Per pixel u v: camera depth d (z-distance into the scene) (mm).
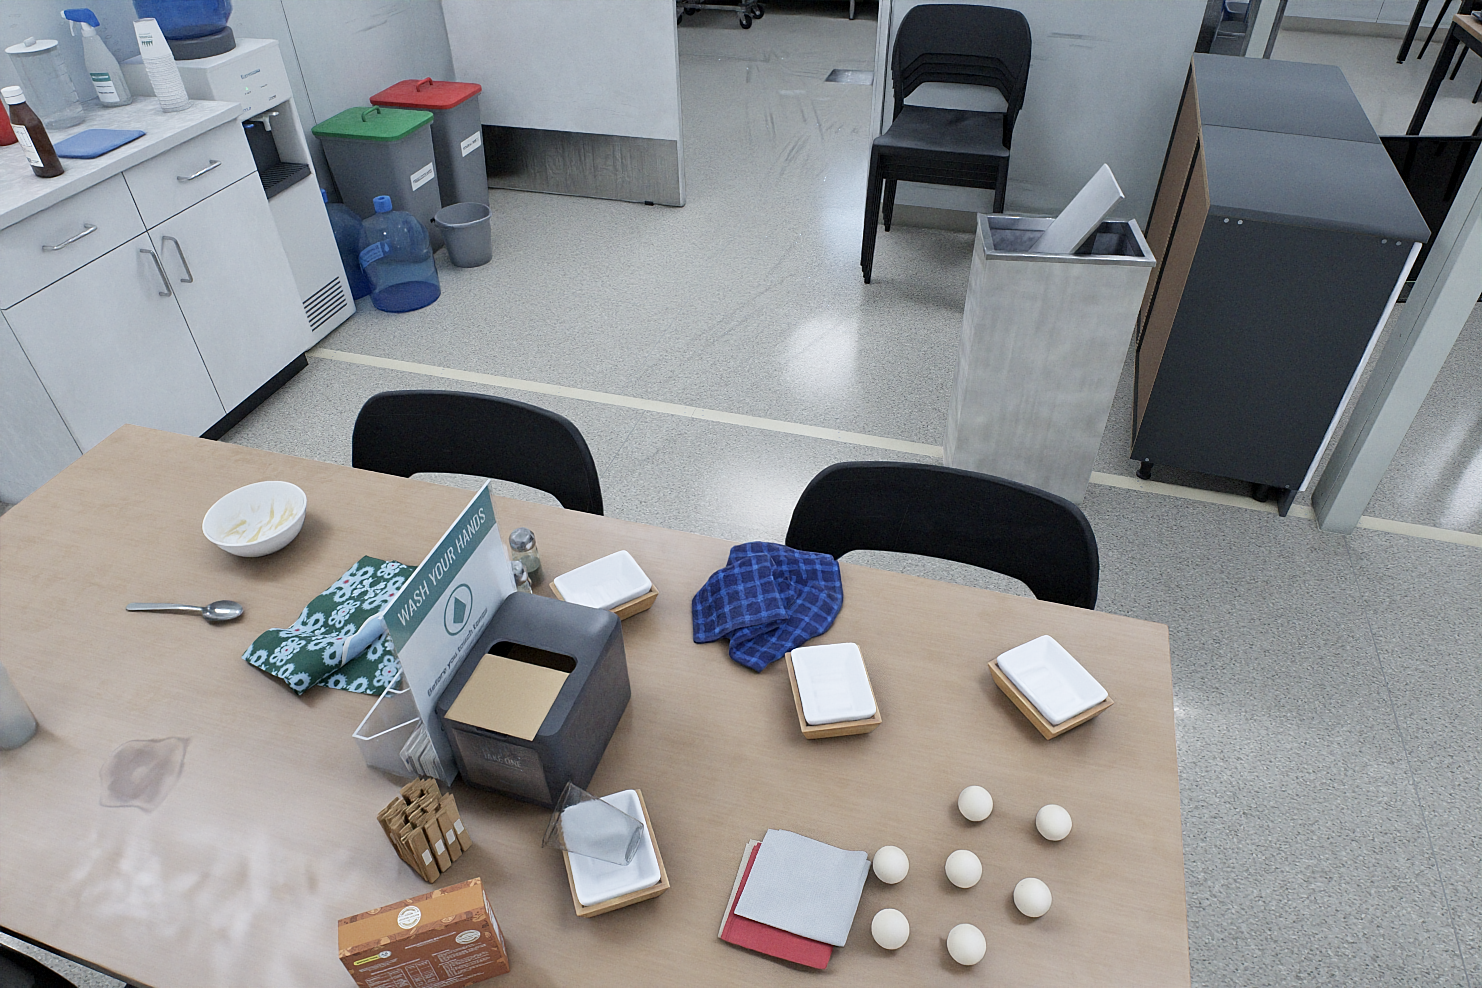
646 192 4213
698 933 947
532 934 948
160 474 1553
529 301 3549
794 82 5701
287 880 995
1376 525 2496
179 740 1137
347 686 1198
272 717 1163
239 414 2951
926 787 1075
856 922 953
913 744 1120
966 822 1039
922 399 2997
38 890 985
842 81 5712
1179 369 2371
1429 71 5865
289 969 921
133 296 2424
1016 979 906
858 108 5292
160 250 2479
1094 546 1376
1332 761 1931
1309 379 2271
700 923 955
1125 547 2449
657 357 3219
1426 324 2074
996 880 986
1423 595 2295
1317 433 2348
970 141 3160
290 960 928
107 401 2405
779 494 2638
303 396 3067
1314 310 2166
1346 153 2358
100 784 1088
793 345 3267
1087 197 2132
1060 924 947
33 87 2536
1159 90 3406
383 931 823
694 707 1168
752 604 1241
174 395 2611
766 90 5580
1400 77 5754
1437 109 5261
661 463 2757
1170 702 1161
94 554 1401
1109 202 2023
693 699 1178
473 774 1054
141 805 1066
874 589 1322
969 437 2436
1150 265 2066
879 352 3223
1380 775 1902
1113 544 2458
